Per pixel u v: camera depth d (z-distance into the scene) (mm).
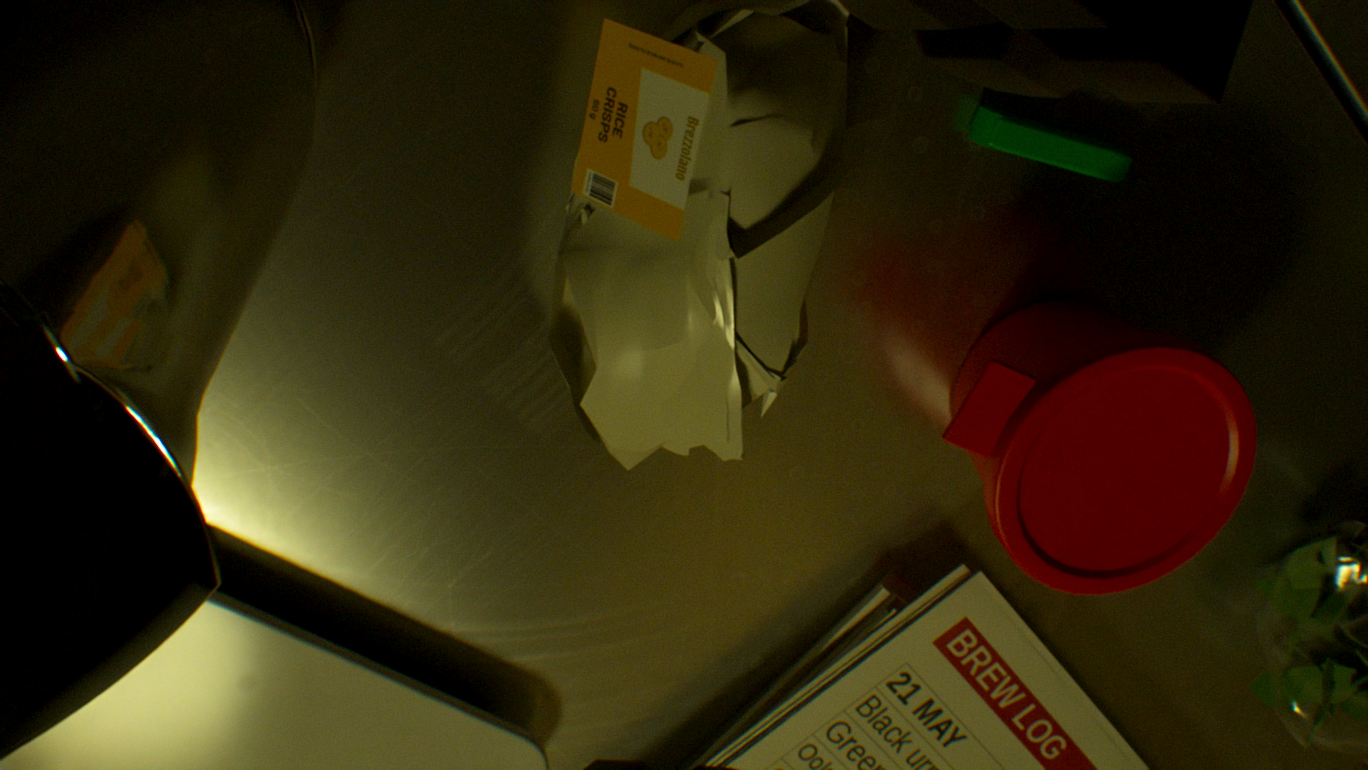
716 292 351
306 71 331
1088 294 461
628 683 477
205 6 269
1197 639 534
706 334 358
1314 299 484
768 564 472
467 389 420
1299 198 466
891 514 476
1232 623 535
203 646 411
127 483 241
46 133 183
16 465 163
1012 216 442
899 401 459
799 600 481
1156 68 72
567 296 393
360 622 442
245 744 428
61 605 171
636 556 457
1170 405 411
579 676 470
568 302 394
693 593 469
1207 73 73
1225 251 467
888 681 472
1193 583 522
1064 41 75
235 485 414
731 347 359
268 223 276
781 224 350
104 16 226
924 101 420
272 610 433
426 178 392
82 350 160
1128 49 72
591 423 404
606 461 441
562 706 474
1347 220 475
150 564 192
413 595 443
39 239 165
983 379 397
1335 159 464
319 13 368
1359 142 464
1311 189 466
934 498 478
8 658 172
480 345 415
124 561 201
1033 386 403
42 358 159
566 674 469
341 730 434
